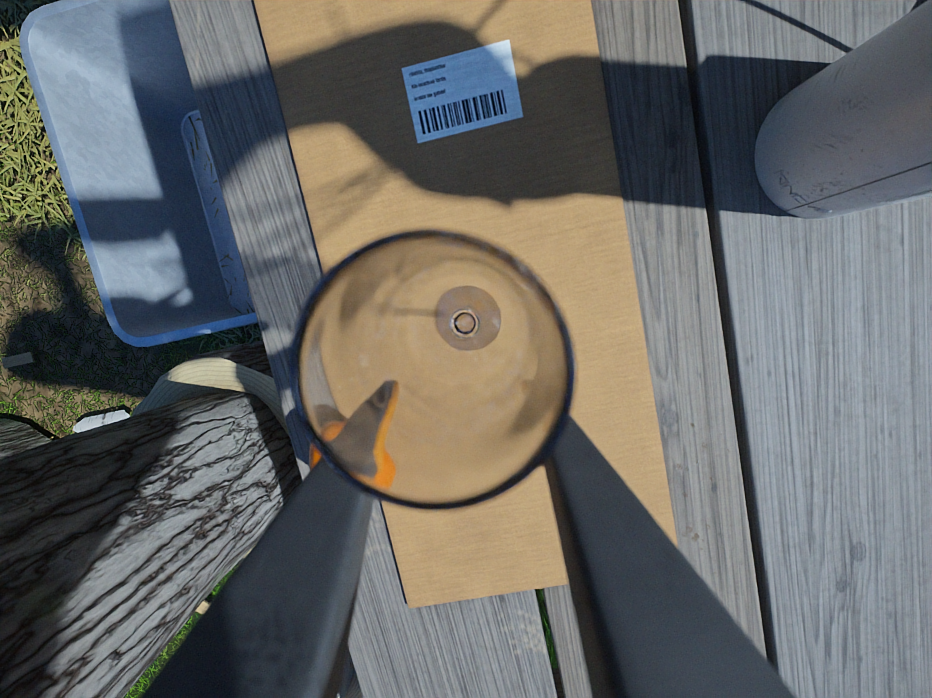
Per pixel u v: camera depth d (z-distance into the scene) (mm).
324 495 104
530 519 300
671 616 79
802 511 292
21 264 916
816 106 214
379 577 318
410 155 269
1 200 898
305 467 309
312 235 285
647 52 257
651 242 273
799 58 253
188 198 807
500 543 304
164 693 69
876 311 271
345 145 271
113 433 314
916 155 177
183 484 322
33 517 229
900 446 282
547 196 268
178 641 1030
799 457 287
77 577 232
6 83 832
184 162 815
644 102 261
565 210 269
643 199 269
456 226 274
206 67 273
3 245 912
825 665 308
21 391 959
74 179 595
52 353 941
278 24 263
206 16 269
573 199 267
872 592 298
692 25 255
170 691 69
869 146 190
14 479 239
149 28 612
